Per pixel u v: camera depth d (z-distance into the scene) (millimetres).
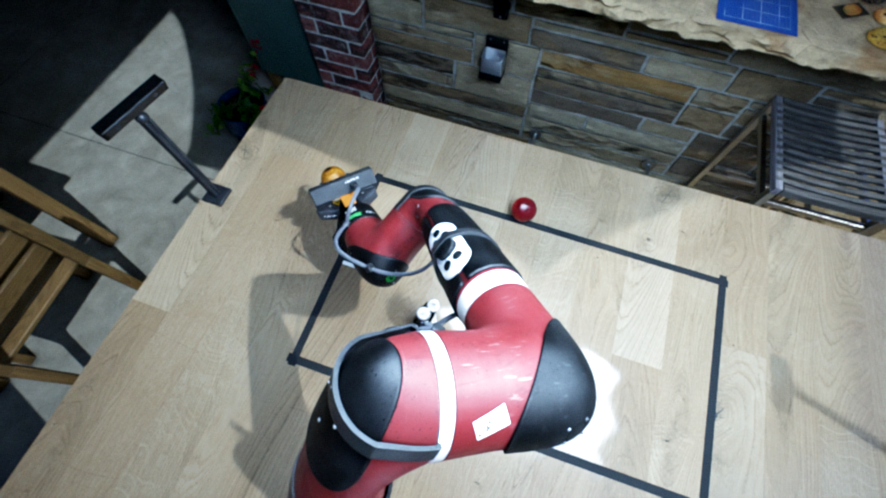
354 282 1071
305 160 1228
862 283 1084
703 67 1581
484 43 1802
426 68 2051
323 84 2305
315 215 1151
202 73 2540
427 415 288
